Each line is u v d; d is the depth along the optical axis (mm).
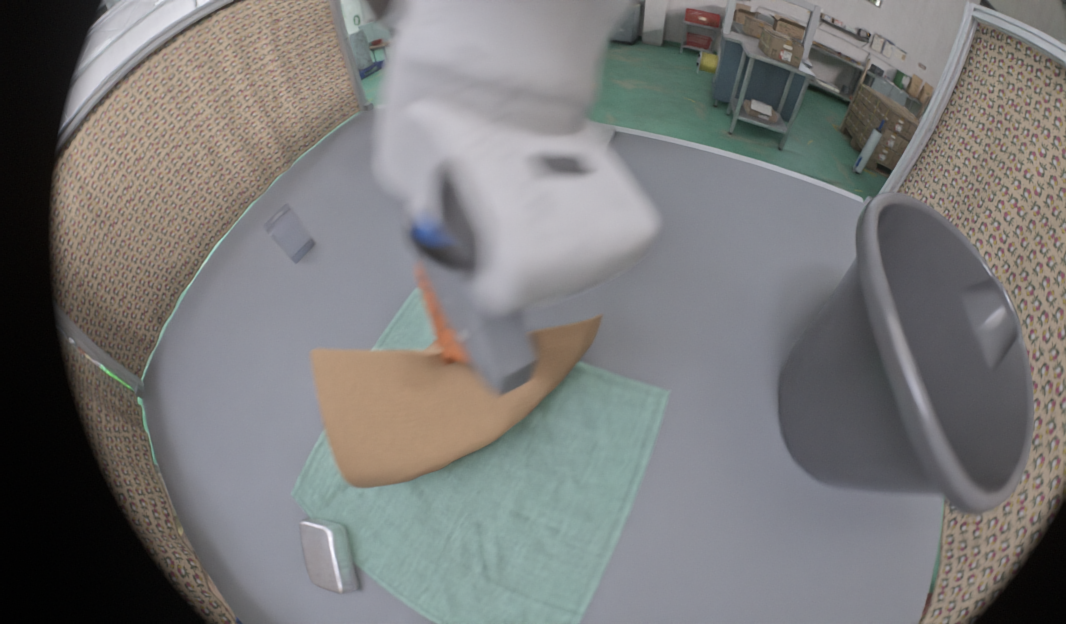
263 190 567
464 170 69
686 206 547
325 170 626
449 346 172
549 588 168
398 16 99
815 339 249
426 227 117
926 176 409
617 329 383
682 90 3206
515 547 199
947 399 164
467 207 69
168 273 248
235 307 326
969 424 107
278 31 438
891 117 1954
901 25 2601
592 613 147
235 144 430
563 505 236
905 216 227
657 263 457
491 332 127
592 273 81
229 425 184
